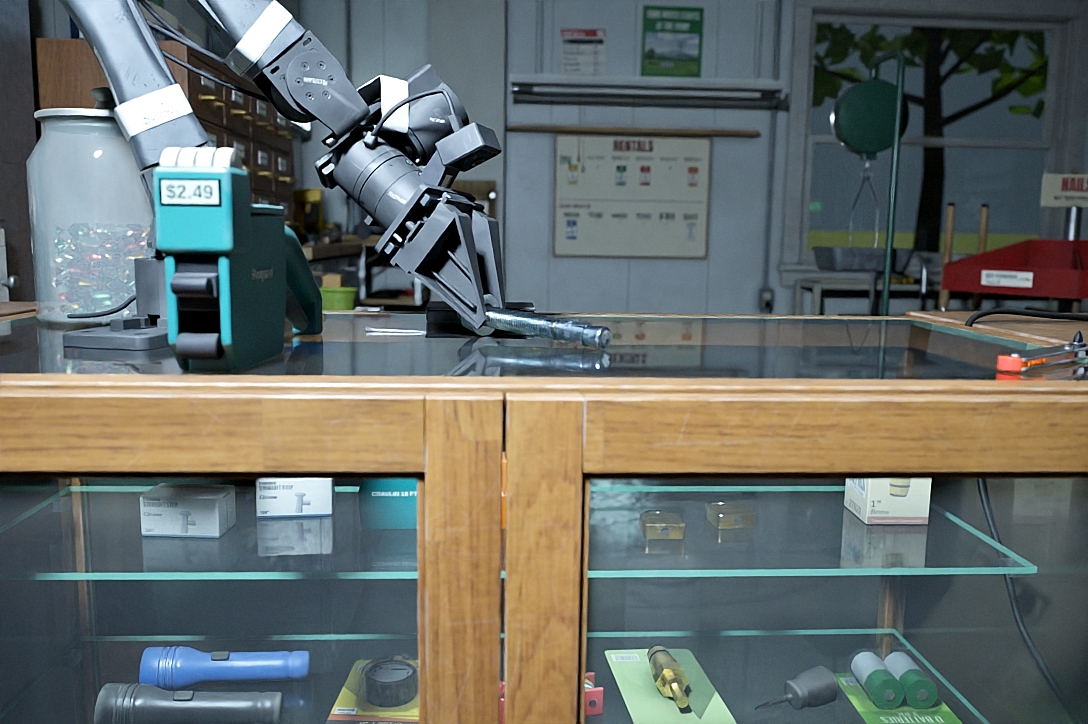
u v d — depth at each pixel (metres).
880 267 2.811
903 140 4.478
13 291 1.565
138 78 0.685
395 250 0.762
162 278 0.715
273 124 2.251
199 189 0.527
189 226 0.531
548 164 4.365
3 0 1.522
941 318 1.039
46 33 1.823
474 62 4.122
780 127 4.401
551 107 4.326
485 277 0.798
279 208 0.630
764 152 4.415
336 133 0.758
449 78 4.126
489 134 0.769
